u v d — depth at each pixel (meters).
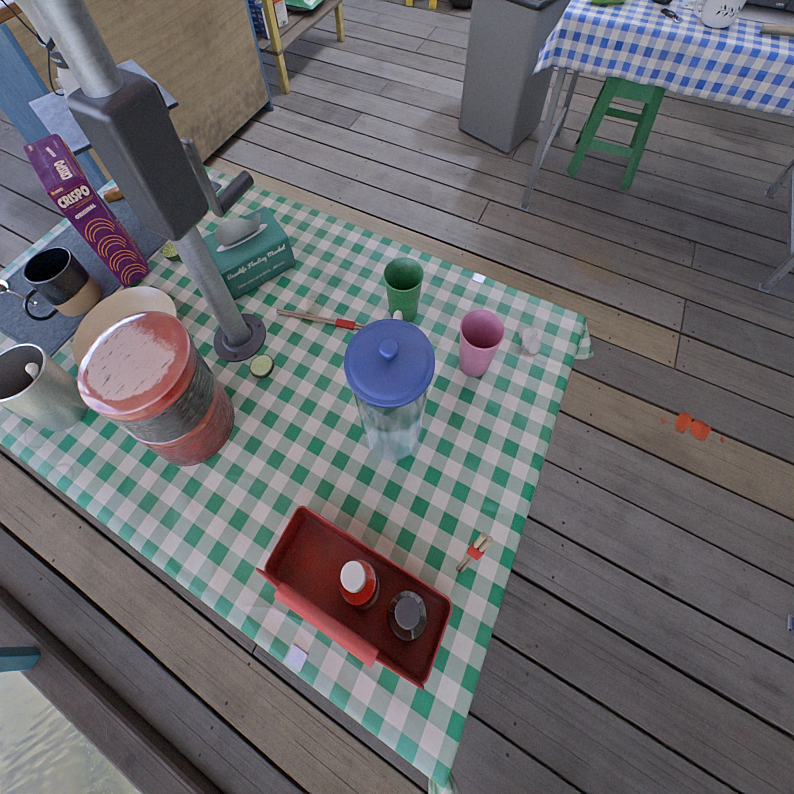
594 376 1.563
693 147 2.220
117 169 0.463
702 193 2.039
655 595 1.209
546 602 1.208
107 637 1.199
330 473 0.646
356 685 0.514
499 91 2.040
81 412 0.699
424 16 3.073
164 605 1.234
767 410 1.475
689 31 1.295
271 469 0.652
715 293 1.738
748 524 1.294
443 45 2.847
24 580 1.280
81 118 0.422
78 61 0.387
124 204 0.967
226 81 2.139
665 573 1.234
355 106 2.509
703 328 1.655
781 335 1.629
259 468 0.653
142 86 0.428
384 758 1.066
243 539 0.603
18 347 0.639
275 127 2.439
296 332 0.779
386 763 1.048
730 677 1.110
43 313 0.815
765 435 1.430
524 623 1.185
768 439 1.423
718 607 1.187
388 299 0.745
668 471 1.382
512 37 1.846
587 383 1.551
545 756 1.044
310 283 0.838
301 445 0.670
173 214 0.512
